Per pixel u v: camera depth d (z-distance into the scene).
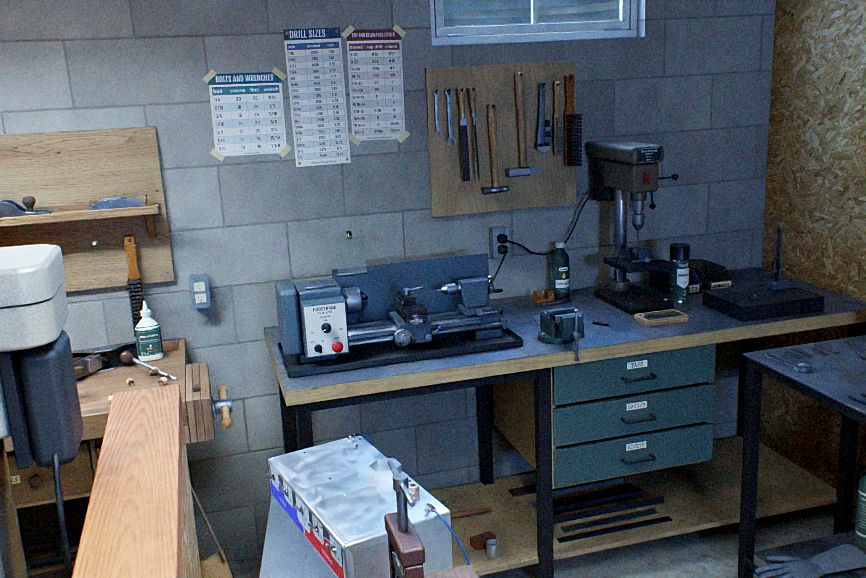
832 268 3.059
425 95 2.910
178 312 2.843
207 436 2.330
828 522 3.162
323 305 2.442
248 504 3.063
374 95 2.861
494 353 2.548
